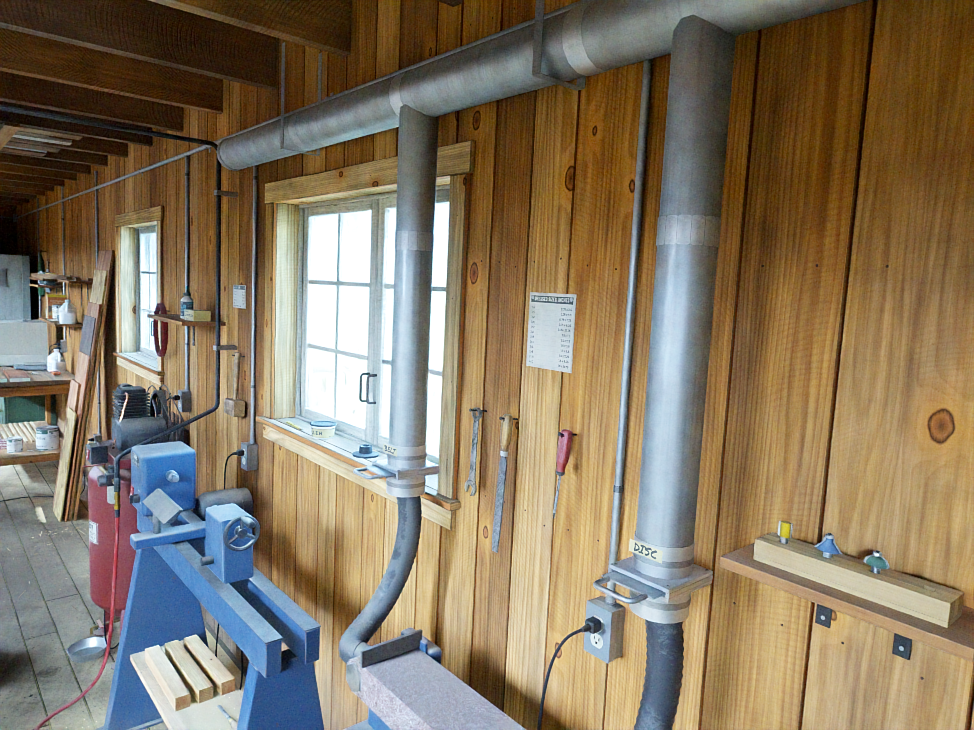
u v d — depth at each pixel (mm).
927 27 1000
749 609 1246
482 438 1823
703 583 1198
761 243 1205
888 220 1048
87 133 3879
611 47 1215
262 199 2876
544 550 1649
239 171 3062
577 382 1549
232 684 2488
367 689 1571
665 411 1147
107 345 5233
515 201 1686
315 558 2605
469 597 1881
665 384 1143
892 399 1052
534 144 1629
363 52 2213
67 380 5858
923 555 1027
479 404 1820
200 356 3560
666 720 1221
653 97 1367
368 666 1586
